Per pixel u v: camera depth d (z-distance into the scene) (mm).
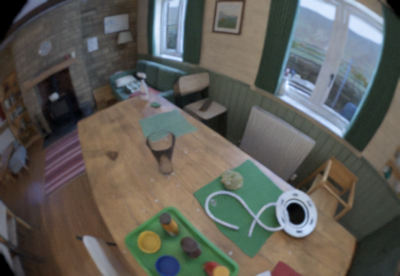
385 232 439
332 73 837
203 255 456
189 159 807
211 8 1138
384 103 427
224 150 881
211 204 627
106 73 2584
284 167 1444
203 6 1132
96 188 595
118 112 1097
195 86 1616
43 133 1657
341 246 416
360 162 808
